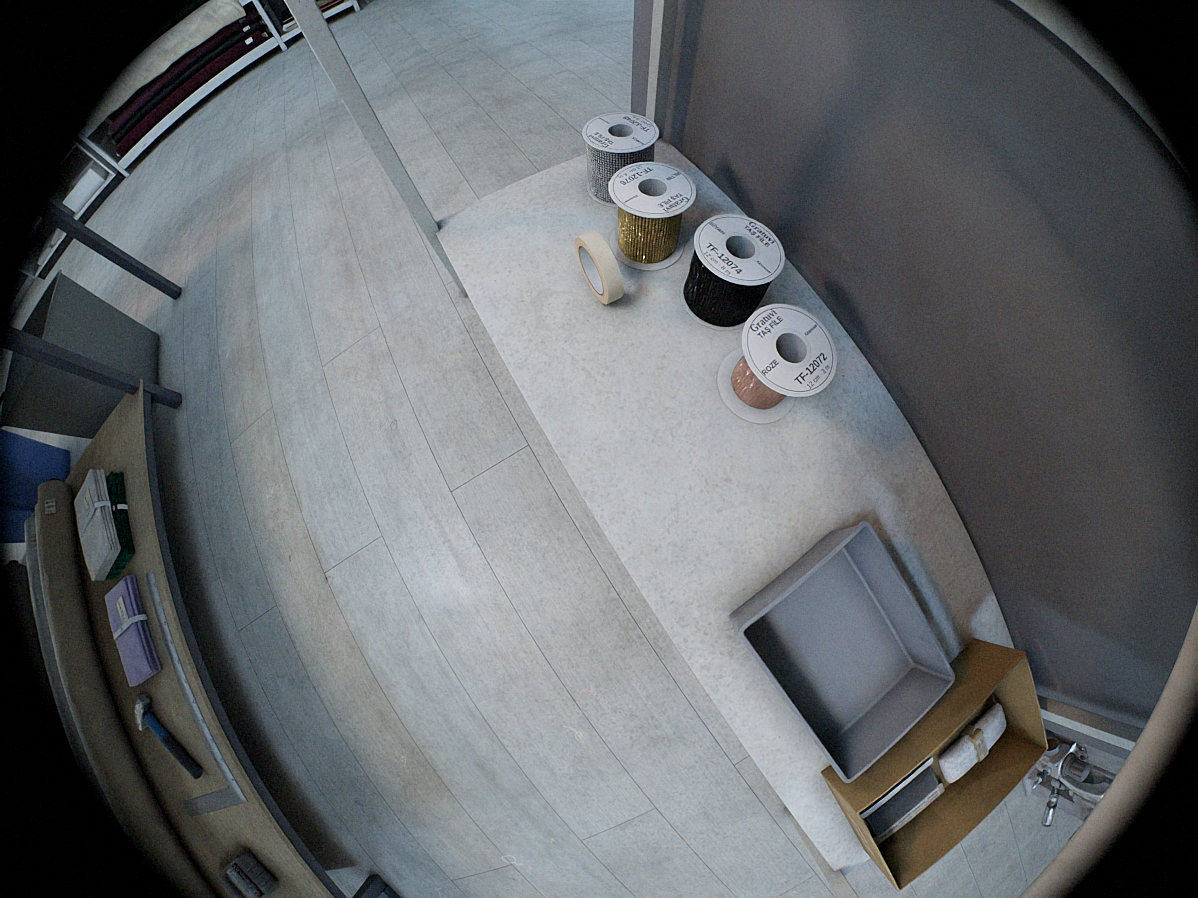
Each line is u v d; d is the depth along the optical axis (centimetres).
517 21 115.6
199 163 102.9
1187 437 15.5
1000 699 42.4
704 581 49.3
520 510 72.3
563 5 120.0
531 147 92.6
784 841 57.5
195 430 74.5
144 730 40.3
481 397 76.7
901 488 52.0
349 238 86.2
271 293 83.0
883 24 22.3
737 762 62.3
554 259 58.8
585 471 52.0
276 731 59.8
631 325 56.4
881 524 50.9
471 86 101.6
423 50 111.4
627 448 52.7
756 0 30.8
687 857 57.1
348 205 89.1
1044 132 17.1
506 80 101.9
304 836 53.3
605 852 57.4
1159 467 19.3
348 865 52.4
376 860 53.7
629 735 63.7
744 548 50.2
